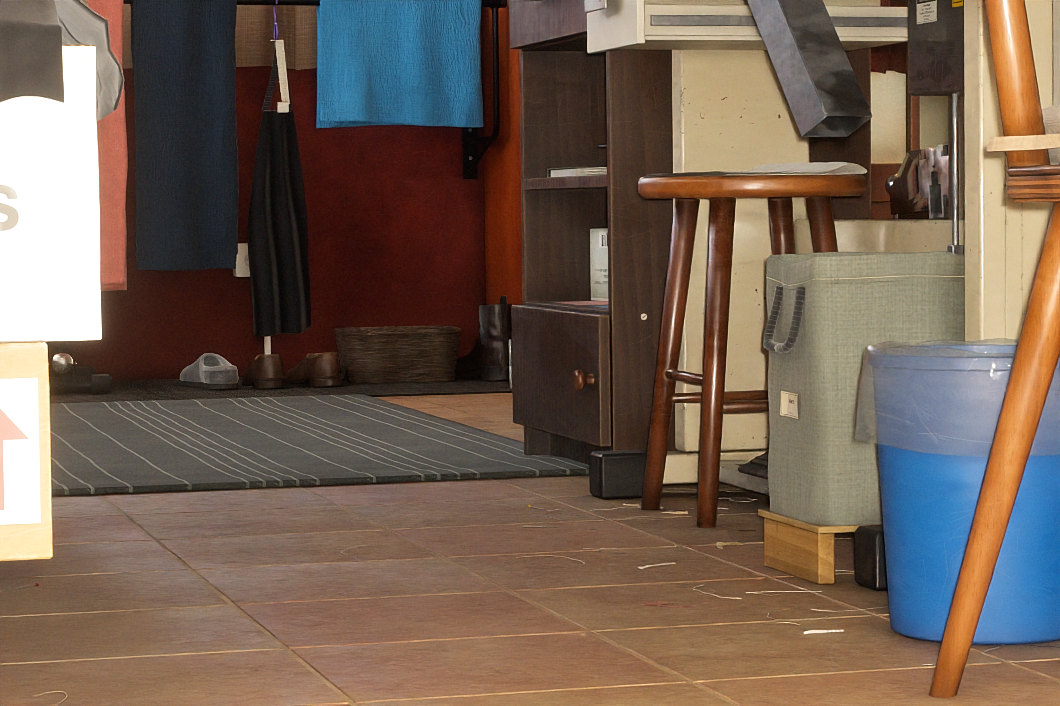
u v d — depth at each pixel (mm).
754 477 3731
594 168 4290
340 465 4418
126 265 6577
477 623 2748
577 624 2740
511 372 4534
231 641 2651
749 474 3451
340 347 6593
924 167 6032
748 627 2701
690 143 3919
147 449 4761
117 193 6505
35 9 1683
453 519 3677
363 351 6493
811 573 3019
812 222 3619
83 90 1690
